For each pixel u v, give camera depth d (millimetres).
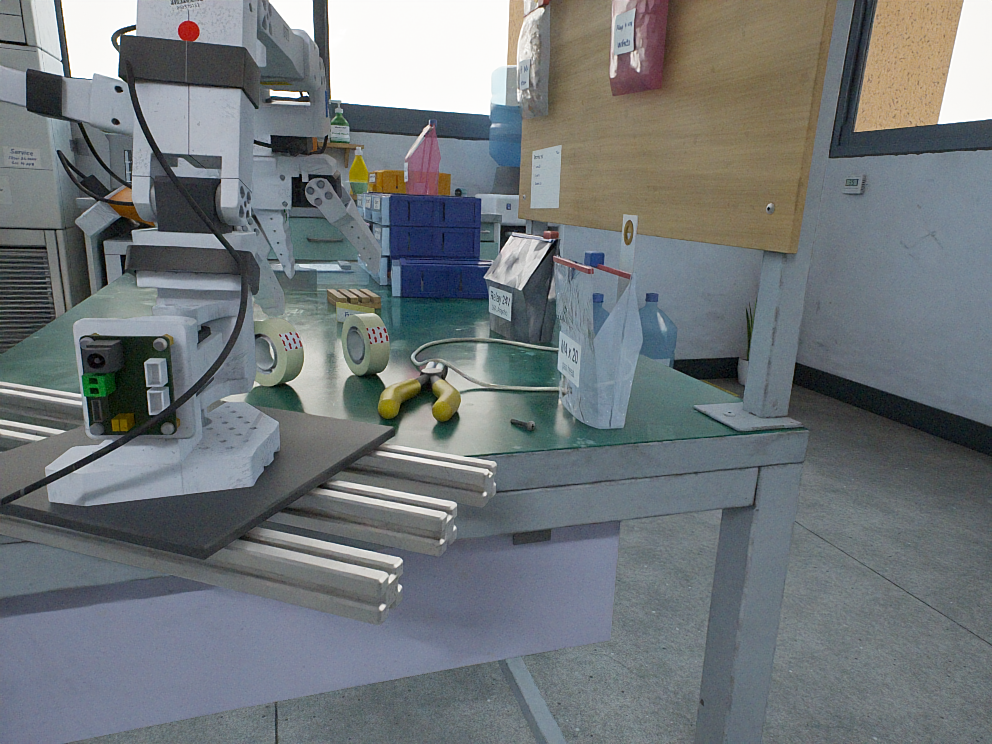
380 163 2974
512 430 501
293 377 587
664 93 638
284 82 492
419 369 662
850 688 1404
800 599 1706
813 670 1451
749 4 526
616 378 502
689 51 600
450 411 506
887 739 1277
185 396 285
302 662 495
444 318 933
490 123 3126
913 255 3053
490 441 477
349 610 272
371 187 2987
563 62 844
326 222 2429
